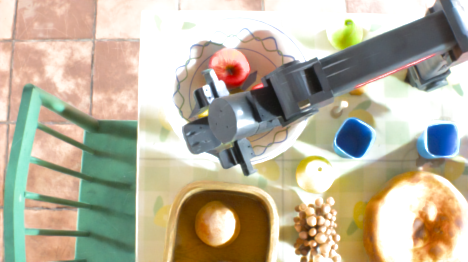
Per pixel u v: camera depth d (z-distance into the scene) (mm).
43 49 2215
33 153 2167
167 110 1331
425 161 1411
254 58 1414
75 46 2218
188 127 1073
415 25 994
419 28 992
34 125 1356
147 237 1379
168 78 1352
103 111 2190
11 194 1277
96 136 1721
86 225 1690
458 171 1409
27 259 2121
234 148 1163
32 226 2136
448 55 1057
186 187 1320
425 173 1369
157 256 1374
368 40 1001
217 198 1386
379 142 1414
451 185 1375
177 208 1316
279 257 1378
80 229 1689
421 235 1374
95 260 1679
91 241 1685
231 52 1352
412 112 1424
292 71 1003
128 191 1704
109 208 1697
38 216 2140
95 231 1689
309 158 1350
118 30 2228
